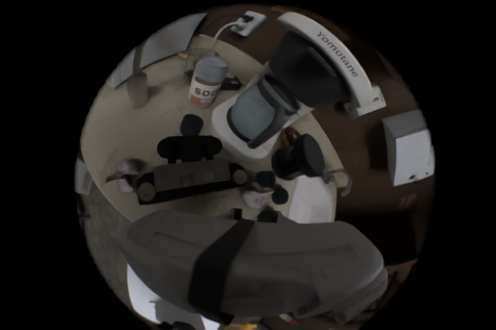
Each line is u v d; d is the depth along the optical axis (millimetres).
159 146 109
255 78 208
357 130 310
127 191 100
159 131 159
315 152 241
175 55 160
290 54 67
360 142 342
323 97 100
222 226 79
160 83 150
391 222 601
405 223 395
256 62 239
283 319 752
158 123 158
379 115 197
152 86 137
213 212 202
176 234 59
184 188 133
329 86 80
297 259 53
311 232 76
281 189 292
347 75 52
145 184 97
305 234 74
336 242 60
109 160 86
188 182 131
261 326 728
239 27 101
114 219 420
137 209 121
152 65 115
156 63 123
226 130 206
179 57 172
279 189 285
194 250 52
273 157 303
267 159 308
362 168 441
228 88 262
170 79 167
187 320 85
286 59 76
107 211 374
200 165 142
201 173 141
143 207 129
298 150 222
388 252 450
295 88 105
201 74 125
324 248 57
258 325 750
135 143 127
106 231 305
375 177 427
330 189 566
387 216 625
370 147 326
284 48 65
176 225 69
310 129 406
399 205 419
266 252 56
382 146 278
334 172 446
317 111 340
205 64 110
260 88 136
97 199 288
